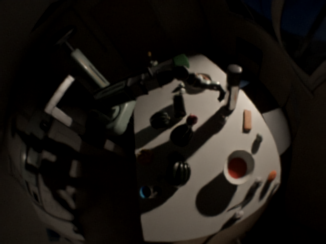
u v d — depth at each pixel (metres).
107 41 1.806
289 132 0.331
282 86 0.552
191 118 0.556
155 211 0.419
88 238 0.789
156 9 1.422
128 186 1.277
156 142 0.643
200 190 0.398
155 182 0.510
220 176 0.391
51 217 0.467
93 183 1.532
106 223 1.021
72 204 1.357
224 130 0.494
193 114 0.575
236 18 0.753
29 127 1.379
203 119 0.585
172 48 2.104
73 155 1.963
